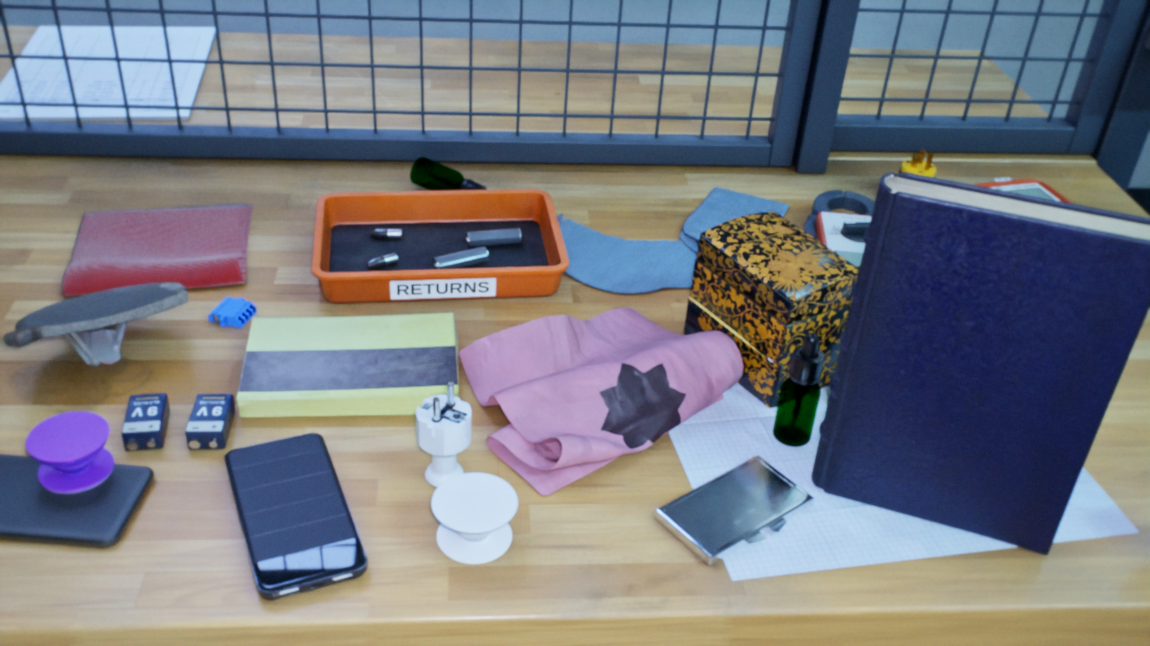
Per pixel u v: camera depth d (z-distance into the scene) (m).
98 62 1.357
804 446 0.841
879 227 0.683
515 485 0.790
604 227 1.102
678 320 0.973
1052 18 2.871
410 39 1.494
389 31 2.762
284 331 0.898
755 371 0.878
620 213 1.127
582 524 0.761
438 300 0.979
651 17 2.790
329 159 1.186
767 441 0.844
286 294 0.974
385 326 0.912
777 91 1.194
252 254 1.026
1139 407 0.904
